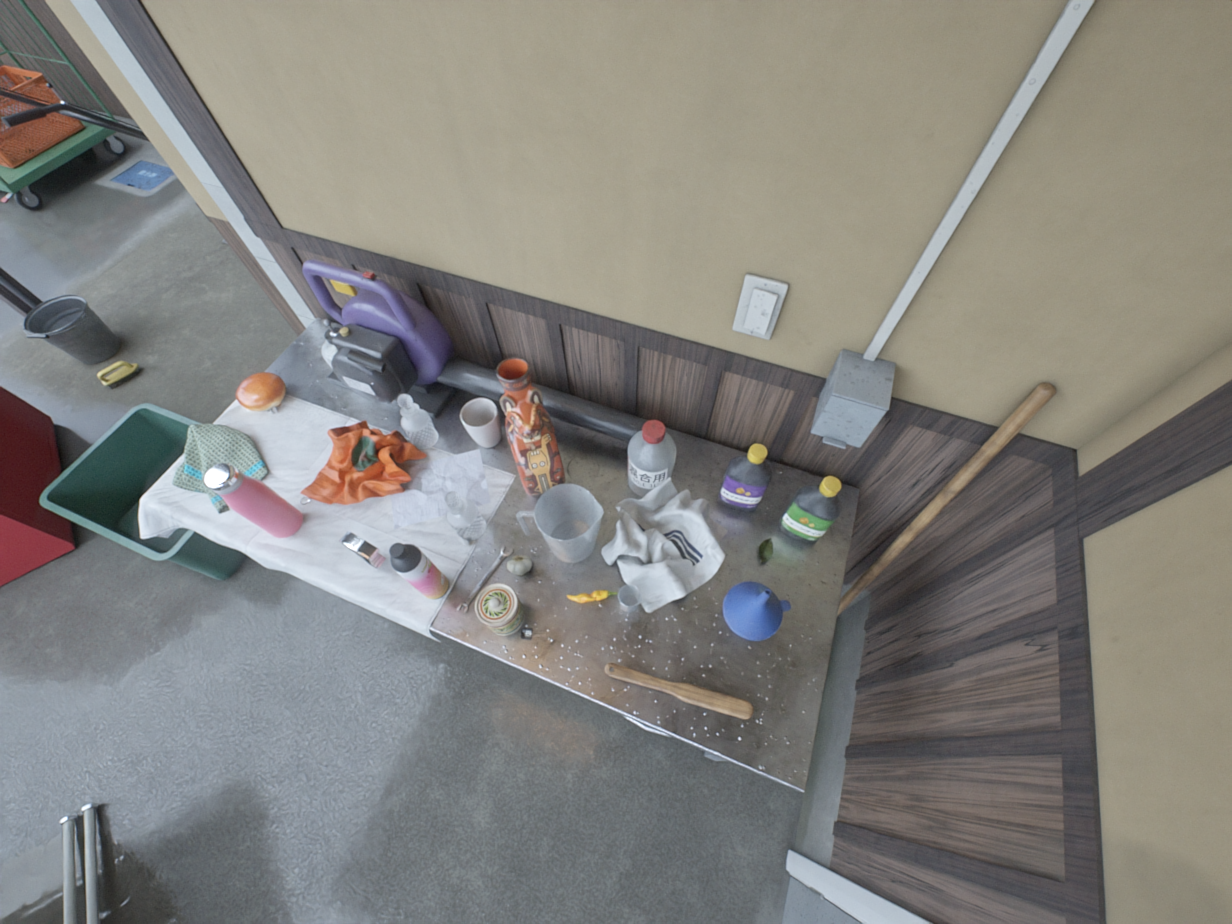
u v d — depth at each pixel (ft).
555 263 3.128
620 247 2.849
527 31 2.122
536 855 4.858
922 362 2.721
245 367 8.028
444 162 2.822
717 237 2.575
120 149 11.170
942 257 2.241
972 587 3.368
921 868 2.901
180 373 7.975
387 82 2.551
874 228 2.250
